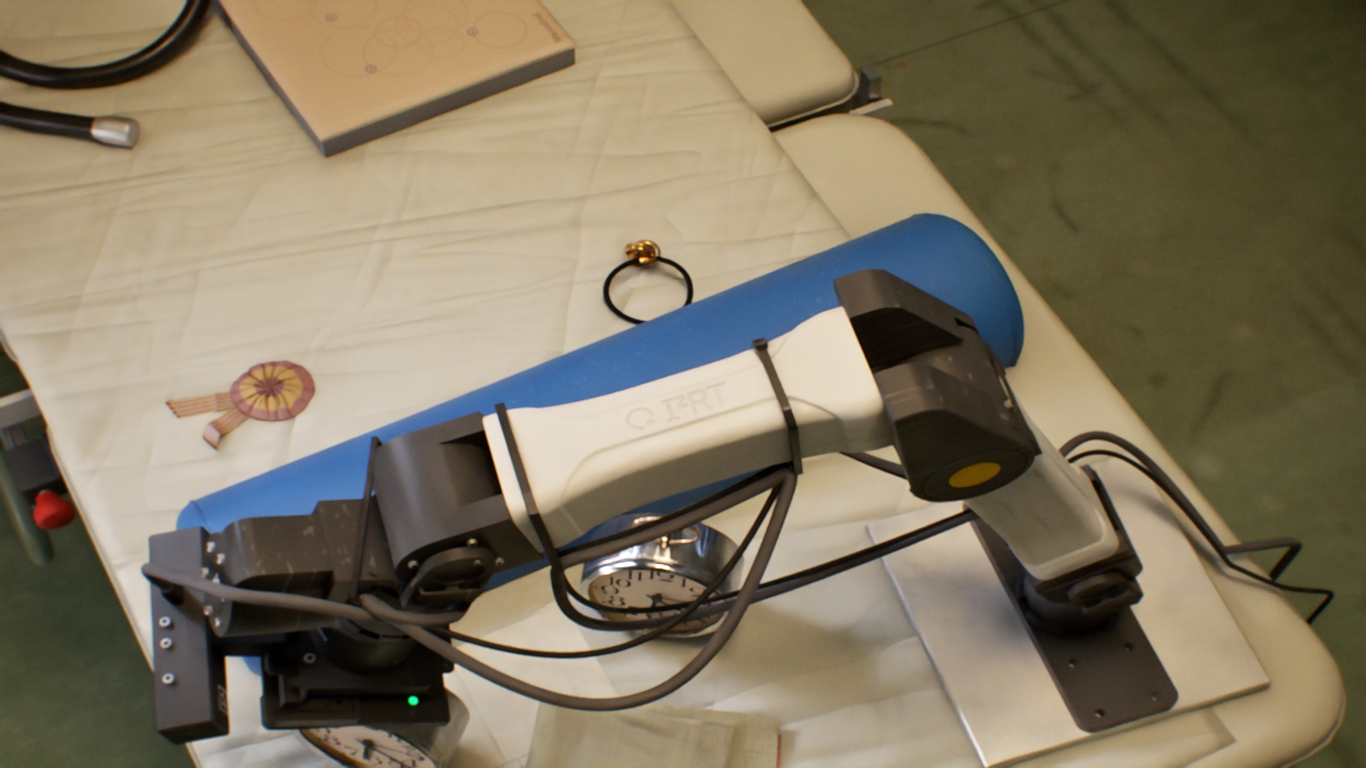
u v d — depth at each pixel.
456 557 0.886
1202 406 2.218
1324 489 2.163
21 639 1.982
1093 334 2.267
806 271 1.360
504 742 1.221
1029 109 2.459
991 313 1.360
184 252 1.422
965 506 1.314
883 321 0.905
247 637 0.999
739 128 1.517
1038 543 1.107
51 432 1.359
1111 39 2.535
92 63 1.520
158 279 1.407
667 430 0.887
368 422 1.348
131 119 1.463
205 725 0.964
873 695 1.252
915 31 2.526
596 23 1.572
